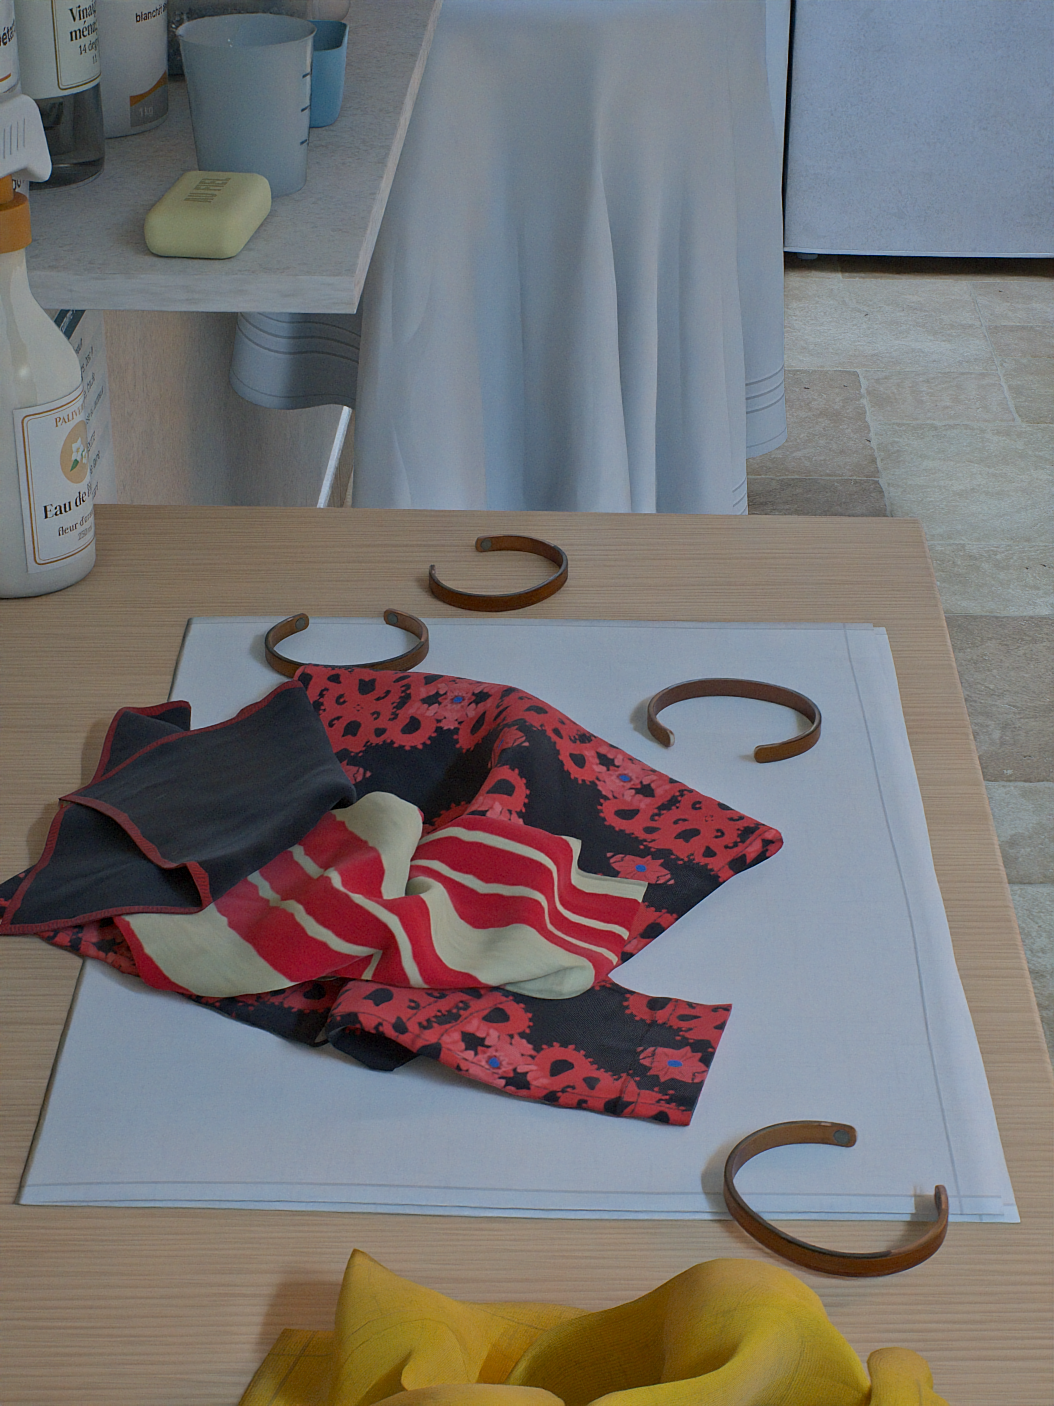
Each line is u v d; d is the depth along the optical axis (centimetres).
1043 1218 78.4
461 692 102.2
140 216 132.2
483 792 93.9
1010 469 357.7
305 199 134.9
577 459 223.1
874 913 92.9
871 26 411.4
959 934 92.2
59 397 112.7
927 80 414.7
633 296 222.6
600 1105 82.4
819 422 372.7
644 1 214.9
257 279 124.4
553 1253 77.0
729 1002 88.1
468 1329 71.6
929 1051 85.6
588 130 213.5
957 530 339.7
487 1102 83.1
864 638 112.3
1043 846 269.4
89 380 182.2
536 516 124.2
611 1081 83.4
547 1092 82.9
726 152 228.2
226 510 124.7
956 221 425.0
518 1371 69.7
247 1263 76.5
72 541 115.8
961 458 361.1
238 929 88.7
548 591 116.0
